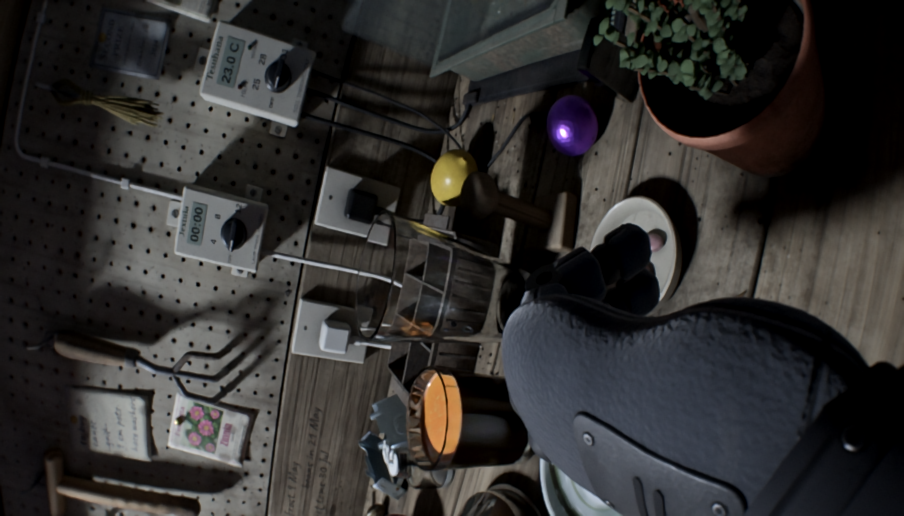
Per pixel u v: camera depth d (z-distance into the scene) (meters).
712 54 0.134
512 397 0.113
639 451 0.067
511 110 0.439
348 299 0.574
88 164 0.408
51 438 0.421
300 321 0.540
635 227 0.149
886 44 0.123
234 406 0.537
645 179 0.265
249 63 0.442
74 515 0.444
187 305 0.491
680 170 0.239
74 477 0.427
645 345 0.070
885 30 0.123
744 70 0.131
